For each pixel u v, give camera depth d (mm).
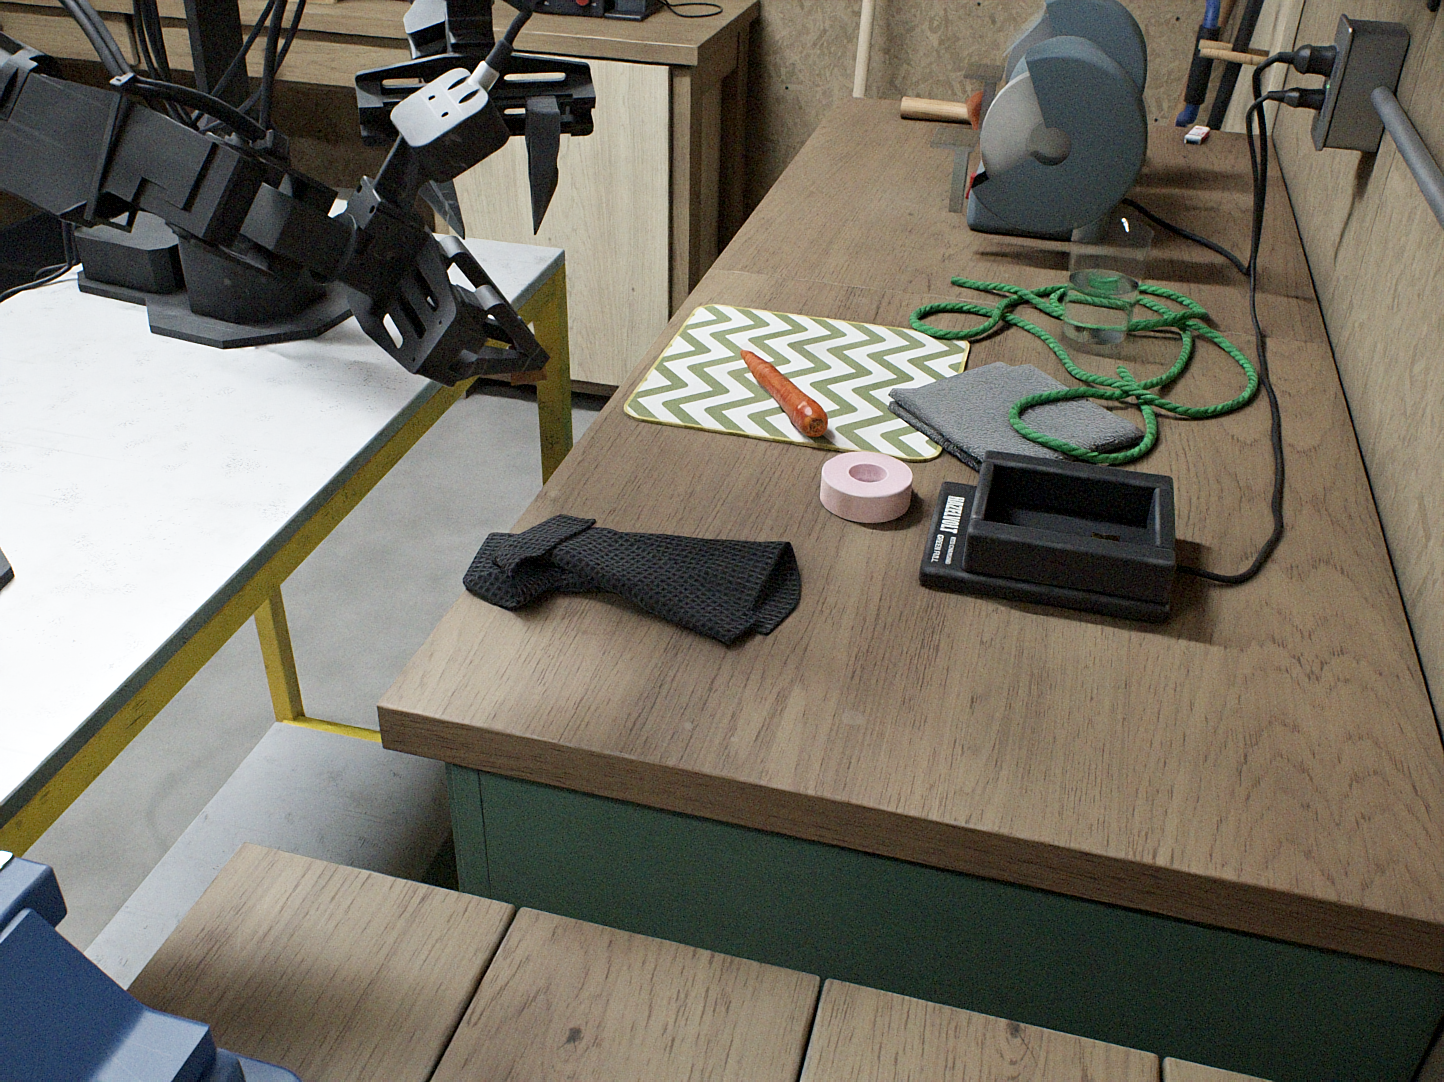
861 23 2810
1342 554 981
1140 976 775
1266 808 753
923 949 811
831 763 776
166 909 1509
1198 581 946
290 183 685
